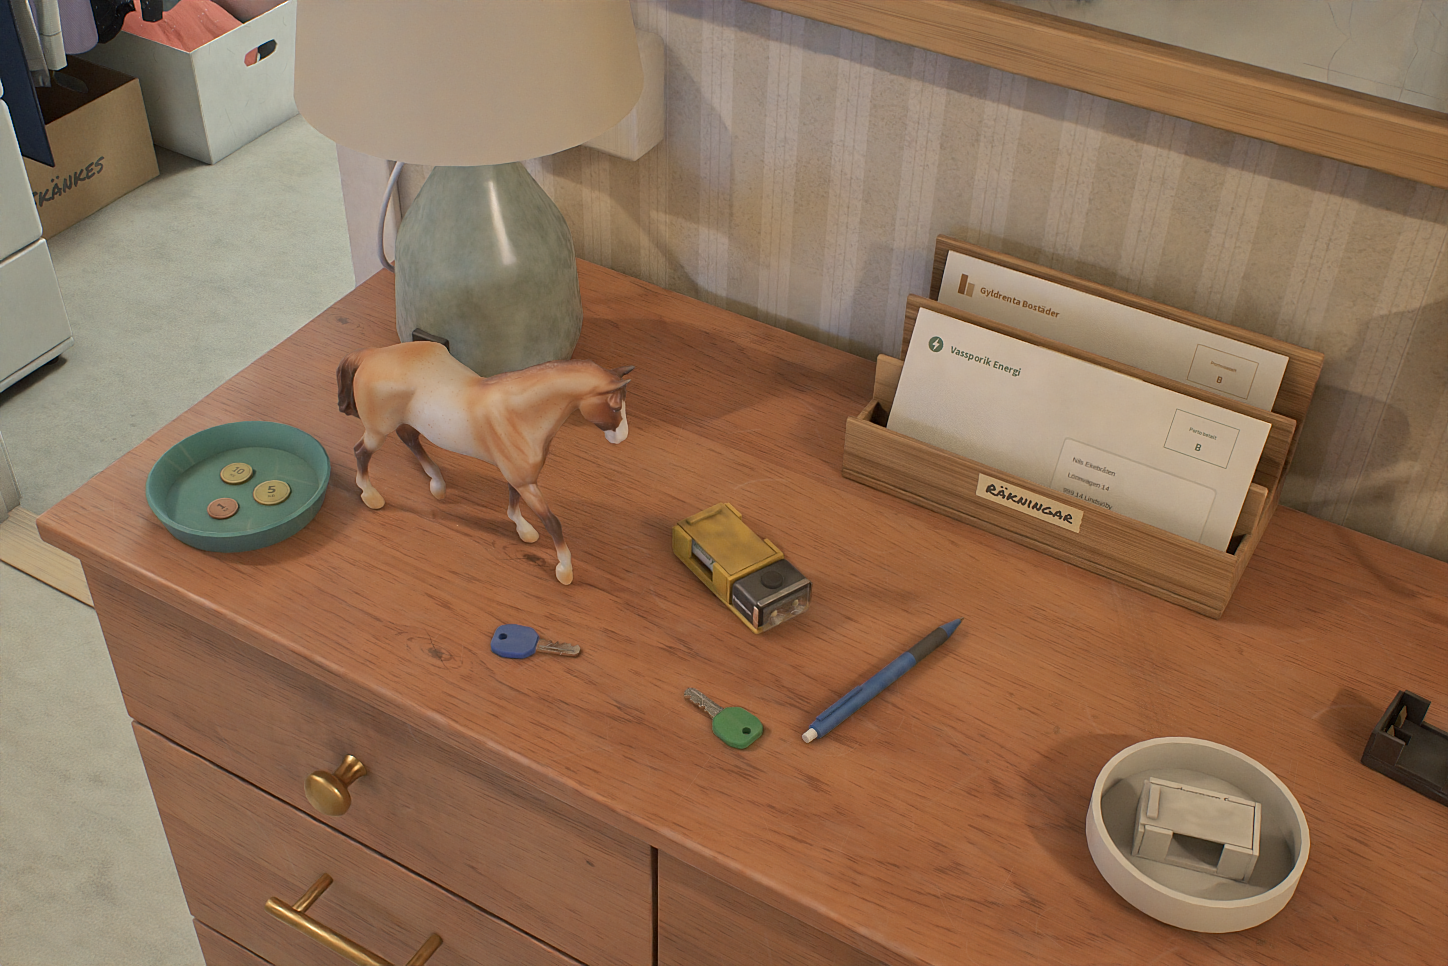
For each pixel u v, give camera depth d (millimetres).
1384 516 1085
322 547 1048
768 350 1220
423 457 1061
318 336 1221
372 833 1093
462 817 1018
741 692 962
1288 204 999
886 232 1164
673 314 1252
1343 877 871
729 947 941
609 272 1294
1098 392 1024
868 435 1077
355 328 1230
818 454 1129
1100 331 1075
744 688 964
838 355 1217
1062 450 1042
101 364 2571
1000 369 1050
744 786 909
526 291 1095
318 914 1213
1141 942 838
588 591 1023
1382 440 1055
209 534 1024
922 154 1112
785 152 1170
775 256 1228
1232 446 994
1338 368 1042
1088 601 1025
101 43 2854
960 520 1077
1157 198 1041
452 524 1067
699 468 1115
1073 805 904
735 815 894
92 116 2828
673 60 1175
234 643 1044
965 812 899
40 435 2436
